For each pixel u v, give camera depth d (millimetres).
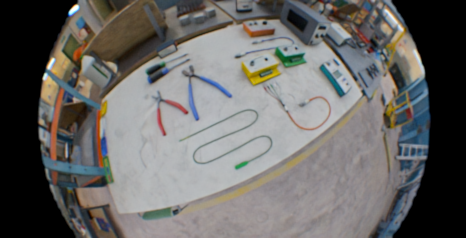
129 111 397
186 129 371
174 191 315
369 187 887
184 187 320
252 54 453
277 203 1008
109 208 868
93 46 209
